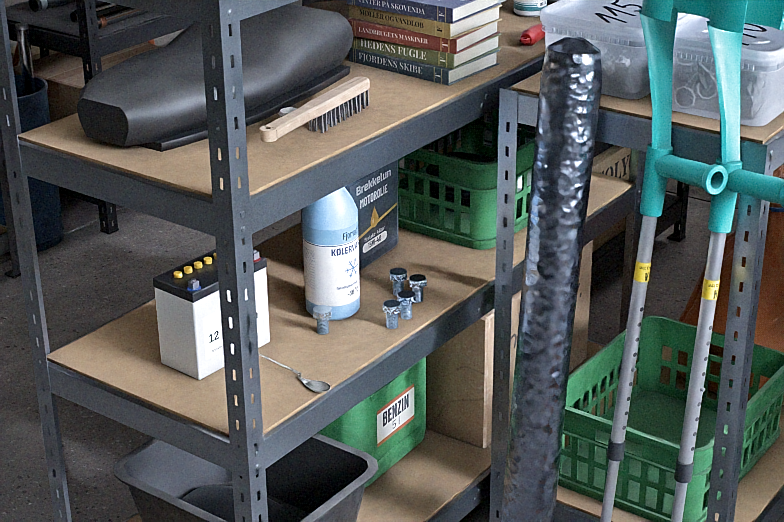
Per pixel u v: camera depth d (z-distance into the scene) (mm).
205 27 1746
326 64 2249
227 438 2026
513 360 2701
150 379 2169
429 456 2671
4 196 3578
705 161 2094
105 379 2171
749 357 2192
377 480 2602
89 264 3743
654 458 2409
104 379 2171
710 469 2395
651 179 2101
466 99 2236
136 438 2978
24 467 2885
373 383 2221
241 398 1959
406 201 2768
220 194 1837
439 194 2579
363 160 2049
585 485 2526
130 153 2008
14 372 3233
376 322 2328
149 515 2384
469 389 2655
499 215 2358
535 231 2190
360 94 2228
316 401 2115
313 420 2111
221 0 1720
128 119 1975
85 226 3964
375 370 2216
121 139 1997
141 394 2129
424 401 2676
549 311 2218
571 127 2114
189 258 3769
